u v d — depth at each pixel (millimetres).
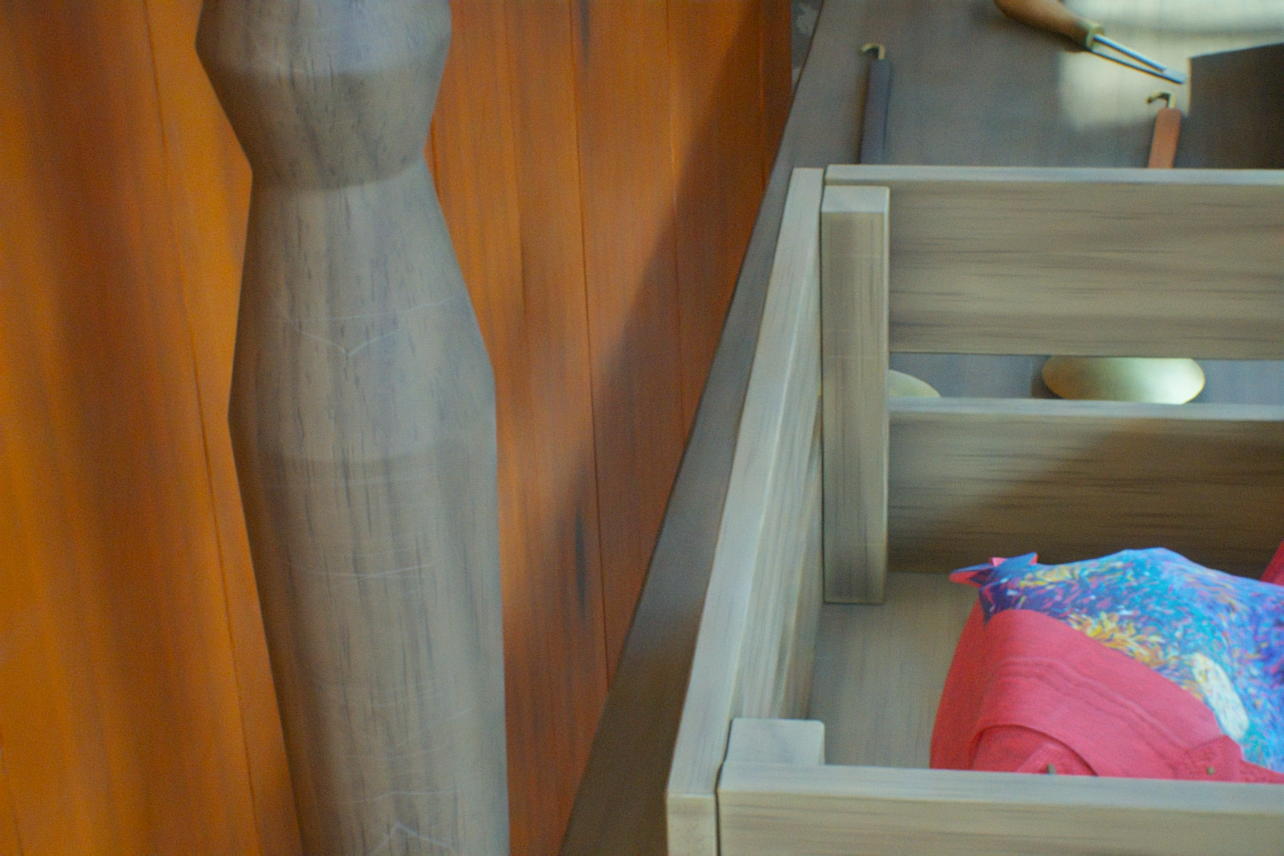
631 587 1343
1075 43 1481
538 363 1095
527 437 1078
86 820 617
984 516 971
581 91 1159
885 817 612
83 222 599
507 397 1037
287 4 491
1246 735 702
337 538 539
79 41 592
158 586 658
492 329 1006
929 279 929
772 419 771
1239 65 1443
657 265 1382
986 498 968
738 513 726
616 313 1267
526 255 1063
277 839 766
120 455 628
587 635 1231
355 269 518
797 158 1358
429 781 572
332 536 539
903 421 957
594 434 1226
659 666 963
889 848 616
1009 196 911
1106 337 931
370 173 512
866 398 930
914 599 972
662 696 946
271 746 756
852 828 614
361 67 495
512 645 1067
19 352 566
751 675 697
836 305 914
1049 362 1140
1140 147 1352
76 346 598
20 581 572
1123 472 955
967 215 916
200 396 683
